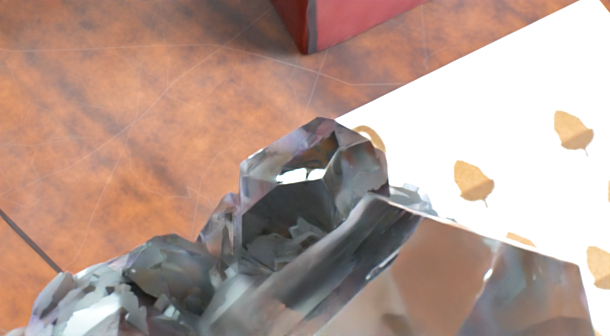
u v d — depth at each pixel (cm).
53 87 26.2
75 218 24.9
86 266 24.4
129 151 25.5
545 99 25.8
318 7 25.2
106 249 24.6
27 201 25.1
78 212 24.9
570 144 25.4
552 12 26.8
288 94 26.0
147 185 25.2
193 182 25.2
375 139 25.5
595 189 24.9
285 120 25.8
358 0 25.6
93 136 25.7
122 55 26.5
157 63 26.4
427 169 25.2
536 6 26.9
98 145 25.6
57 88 26.2
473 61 26.3
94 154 25.5
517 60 26.3
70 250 24.6
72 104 26.0
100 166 25.4
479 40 26.5
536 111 25.7
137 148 25.5
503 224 24.6
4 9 27.1
